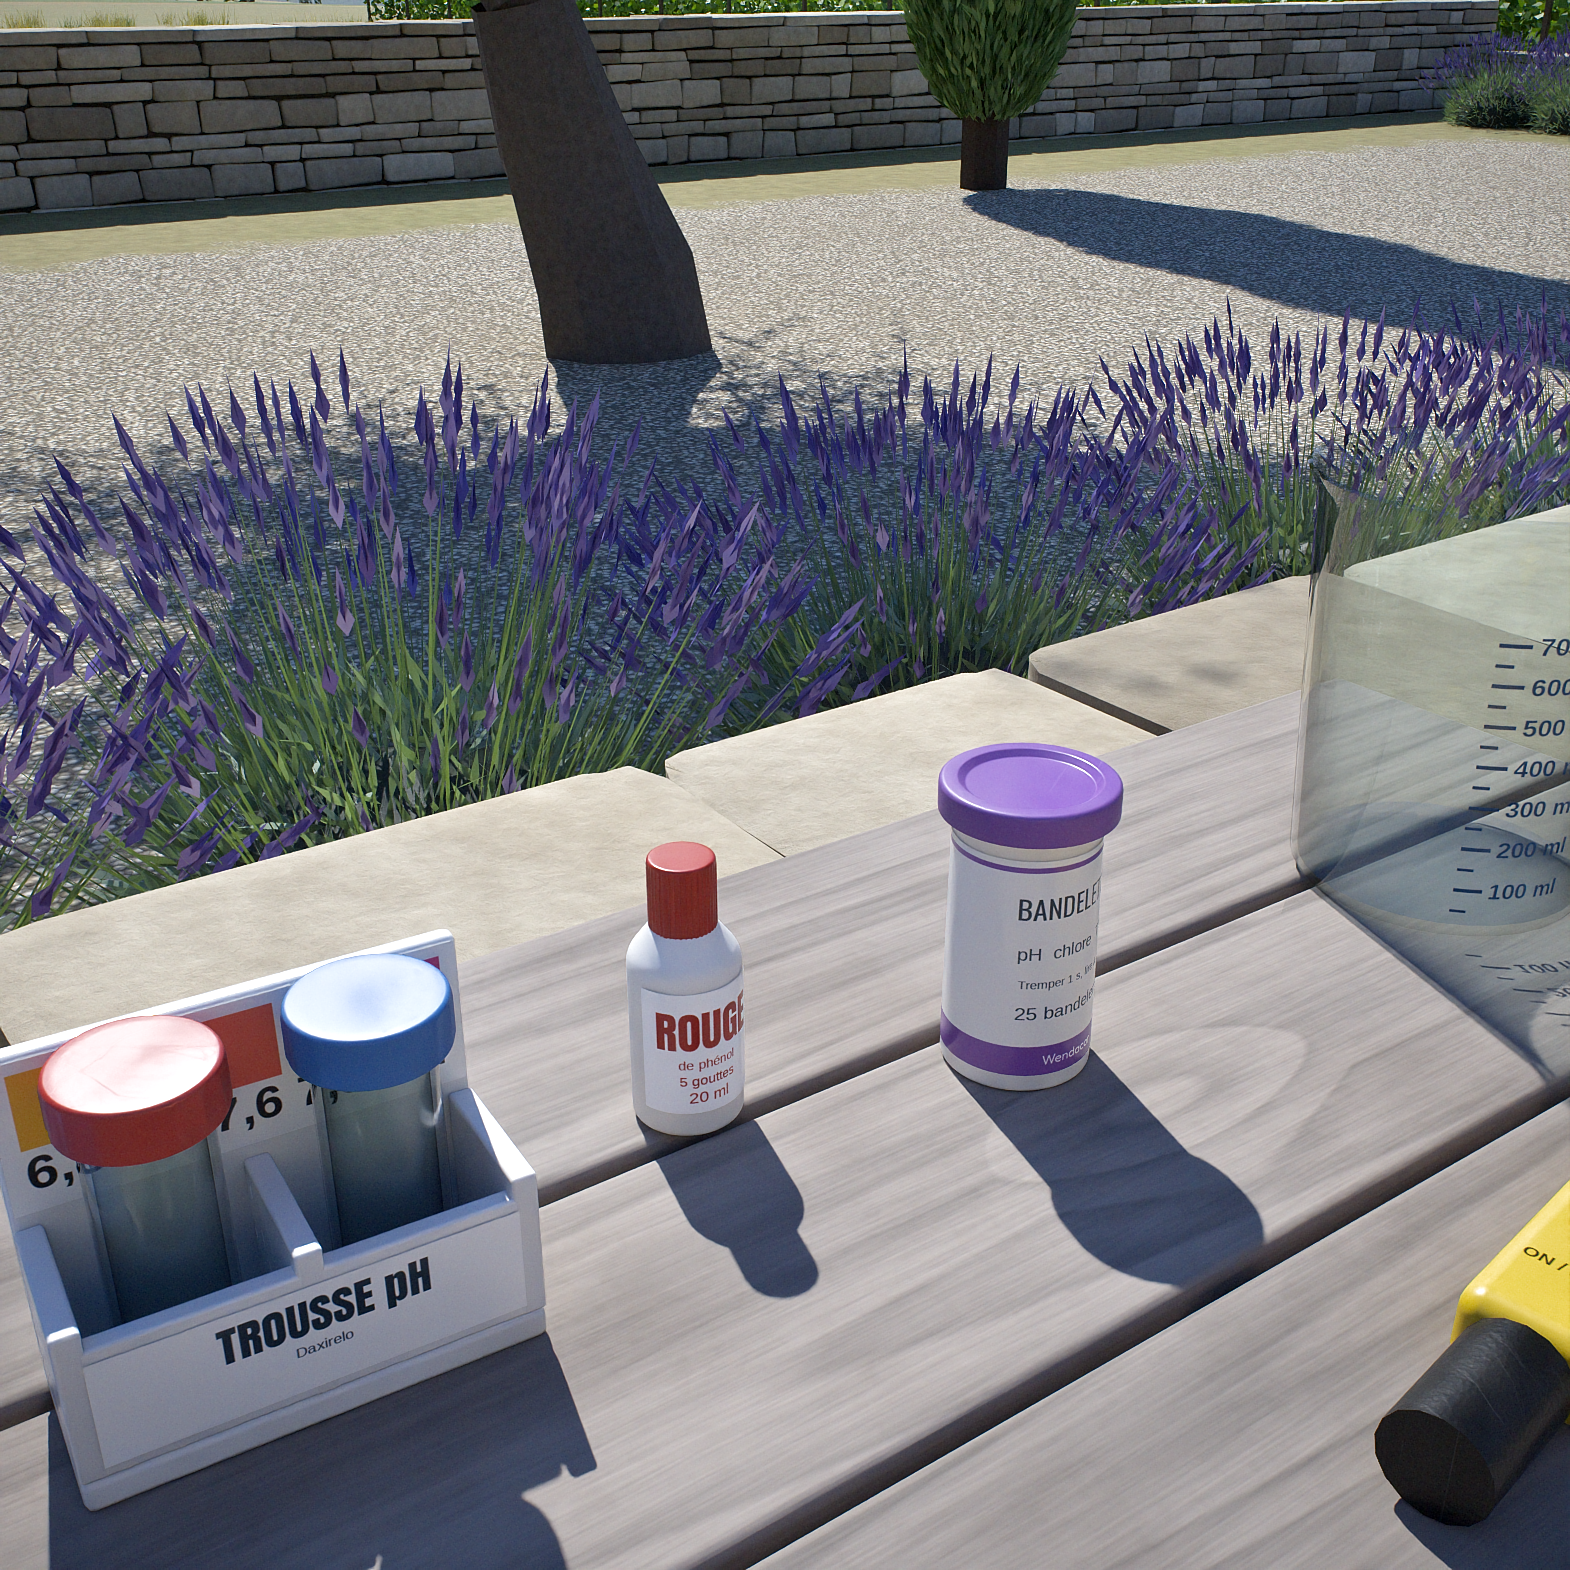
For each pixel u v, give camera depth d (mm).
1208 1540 344
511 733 1918
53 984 992
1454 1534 345
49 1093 331
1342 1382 382
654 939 444
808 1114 471
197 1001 364
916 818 634
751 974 536
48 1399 382
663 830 1168
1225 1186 443
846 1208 435
